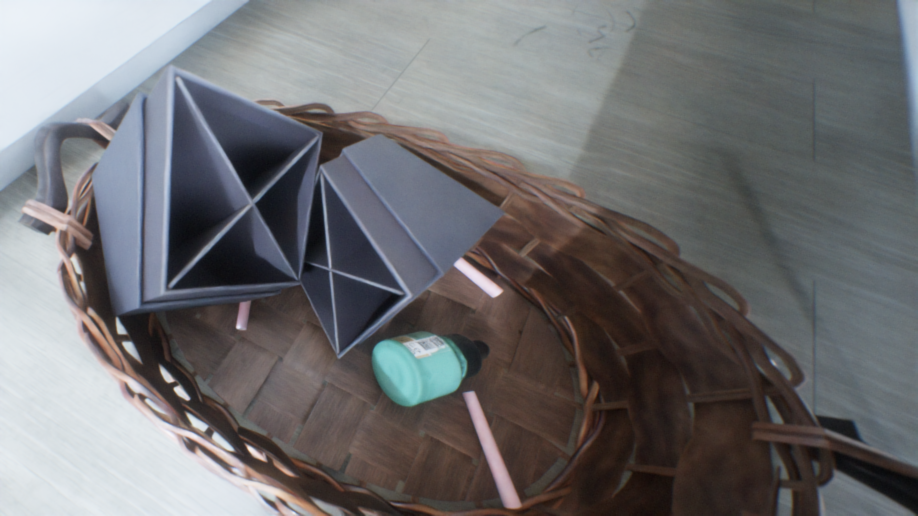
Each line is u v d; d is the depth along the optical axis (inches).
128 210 6.22
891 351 10.61
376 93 15.36
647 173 13.57
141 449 9.17
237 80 15.61
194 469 8.99
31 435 9.28
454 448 9.00
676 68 16.42
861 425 9.68
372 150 8.02
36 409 9.56
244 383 9.59
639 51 16.95
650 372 8.35
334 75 15.85
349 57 16.44
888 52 17.20
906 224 12.68
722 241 12.25
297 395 9.47
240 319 10.05
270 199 8.72
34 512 8.54
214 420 7.48
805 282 11.59
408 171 7.80
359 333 9.02
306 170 7.72
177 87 5.05
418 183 7.57
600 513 7.28
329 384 9.64
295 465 8.57
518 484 8.64
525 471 8.76
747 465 6.26
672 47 17.13
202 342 10.07
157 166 5.40
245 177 8.90
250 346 10.04
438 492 8.54
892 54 17.13
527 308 10.72
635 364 8.75
